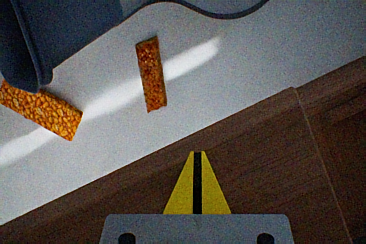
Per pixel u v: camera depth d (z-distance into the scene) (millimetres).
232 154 457
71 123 769
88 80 761
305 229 479
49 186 823
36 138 796
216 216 198
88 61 752
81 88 766
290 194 468
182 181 252
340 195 725
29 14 571
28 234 494
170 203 235
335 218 474
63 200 511
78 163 807
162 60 746
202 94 760
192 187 247
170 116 774
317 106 683
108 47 743
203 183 249
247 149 455
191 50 739
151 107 755
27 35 574
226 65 744
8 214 844
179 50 740
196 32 730
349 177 715
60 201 512
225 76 750
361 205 729
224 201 235
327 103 681
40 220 499
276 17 718
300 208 472
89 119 782
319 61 736
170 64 747
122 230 192
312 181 462
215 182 250
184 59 744
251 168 461
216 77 751
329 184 464
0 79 767
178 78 754
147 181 470
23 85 641
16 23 676
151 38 732
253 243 184
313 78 745
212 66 746
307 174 460
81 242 495
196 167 265
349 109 666
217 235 188
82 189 510
